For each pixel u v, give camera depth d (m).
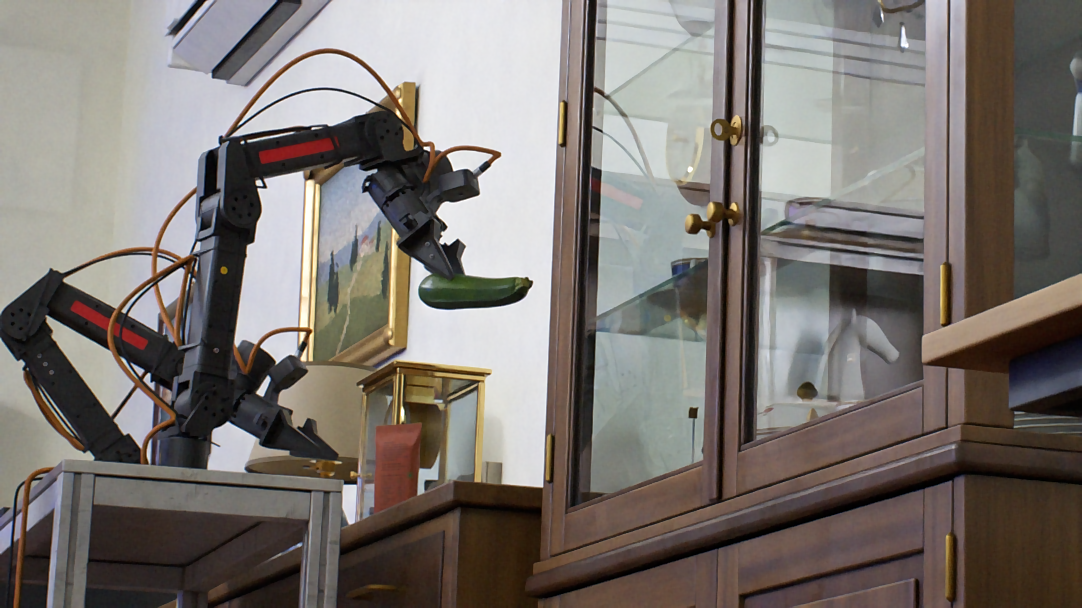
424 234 4.078
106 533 4.239
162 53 8.269
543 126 5.152
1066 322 1.900
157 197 8.099
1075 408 2.006
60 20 8.693
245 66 7.120
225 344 3.947
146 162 8.294
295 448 4.425
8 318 4.418
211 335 3.938
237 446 6.922
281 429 4.438
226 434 7.036
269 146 4.040
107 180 8.644
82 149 8.635
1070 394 1.945
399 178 4.142
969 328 1.985
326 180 6.395
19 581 3.759
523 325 5.124
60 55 8.670
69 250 8.556
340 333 6.168
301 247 6.432
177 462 3.878
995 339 1.956
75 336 8.509
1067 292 1.868
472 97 5.553
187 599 4.560
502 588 3.648
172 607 4.952
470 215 5.478
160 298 4.033
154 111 8.276
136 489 3.725
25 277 8.490
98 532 4.231
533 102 5.218
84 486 3.701
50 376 4.431
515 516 3.674
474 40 5.584
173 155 7.971
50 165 8.589
